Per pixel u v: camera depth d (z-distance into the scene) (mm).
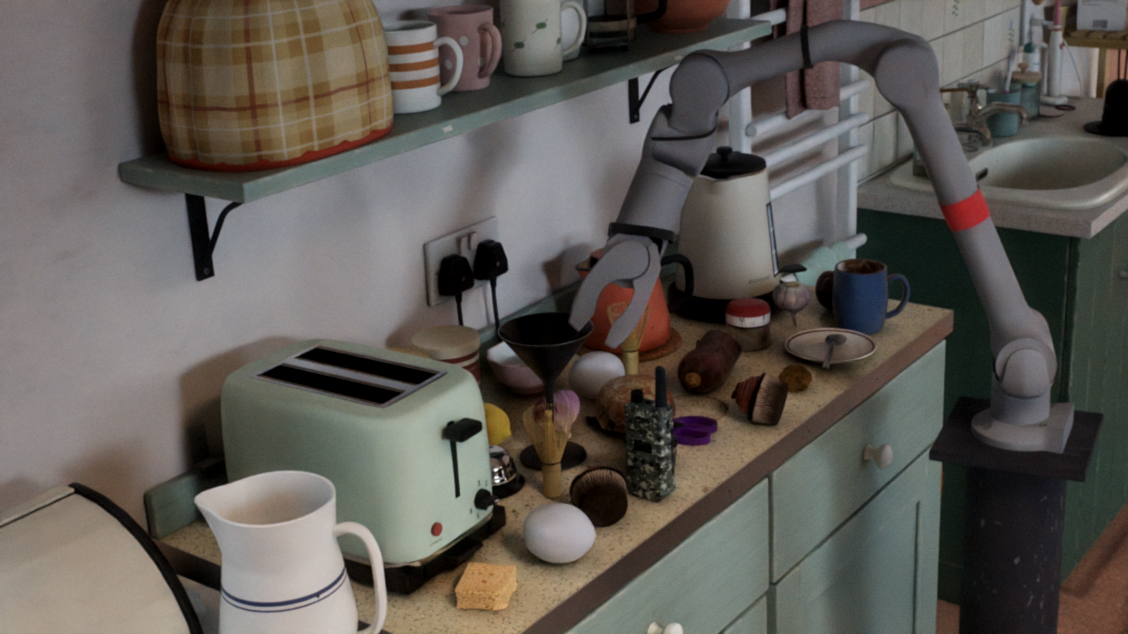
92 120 1531
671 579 1666
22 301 1498
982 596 1753
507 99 1777
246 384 1578
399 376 1611
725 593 1778
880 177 3061
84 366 1571
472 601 1490
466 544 1576
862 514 2076
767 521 1839
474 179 2043
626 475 1707
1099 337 2926
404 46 1695
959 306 2911
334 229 1839
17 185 1473
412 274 1970
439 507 1526
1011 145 3228
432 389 1538
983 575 1744
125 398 1621
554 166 2187
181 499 1683
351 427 1486
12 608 1288
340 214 1844
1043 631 1753
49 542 1357
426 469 1501
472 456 1564
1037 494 1688
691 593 1709
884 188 2979
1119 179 2902
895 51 1578
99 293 1572
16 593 1300
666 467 1678
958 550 3073
